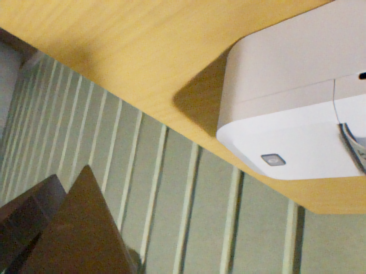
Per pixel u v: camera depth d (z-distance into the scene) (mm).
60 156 1066
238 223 493
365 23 118
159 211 628
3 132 1737
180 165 615
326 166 163
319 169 168
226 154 289
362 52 117
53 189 90
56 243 51
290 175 183
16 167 1405
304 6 135
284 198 441
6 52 1593
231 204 509
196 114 235
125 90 226
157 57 186
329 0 130
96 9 162
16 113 1632
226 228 502
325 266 381
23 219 78
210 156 562
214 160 553
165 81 206
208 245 518
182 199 588
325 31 128
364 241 358
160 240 606
